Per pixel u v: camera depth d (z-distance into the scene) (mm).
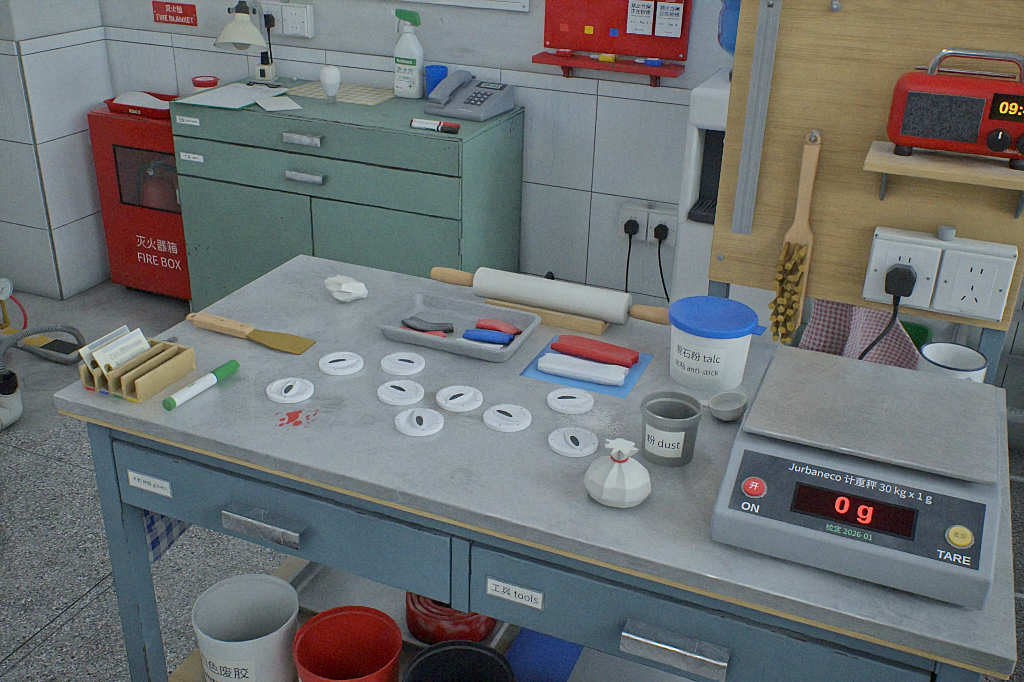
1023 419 2503
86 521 2444
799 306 1492
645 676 1481
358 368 1462
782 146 1426
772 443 1143
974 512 1047
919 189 1376
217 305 1659
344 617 1645
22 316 3486
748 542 1091
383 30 3134
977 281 1348
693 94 2456
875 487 1082
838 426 1146
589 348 1517
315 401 1380
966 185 1350
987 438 1130
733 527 1091
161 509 1425
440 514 1183
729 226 1501
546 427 1333
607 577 1161
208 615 1677
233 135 2935
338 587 1906
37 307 3556
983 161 1288
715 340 1394
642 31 2778
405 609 1856
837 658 1077
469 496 1186
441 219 2768
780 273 1427
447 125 2752
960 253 1343
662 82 2855
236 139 2936
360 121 2805
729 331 1384
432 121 2767
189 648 2067
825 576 1069
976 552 1019
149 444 1386
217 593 1686
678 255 2629
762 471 1115
